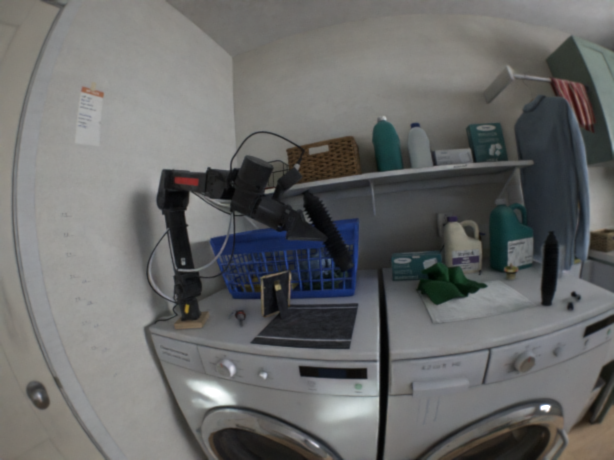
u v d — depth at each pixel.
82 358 0.398
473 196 1.002
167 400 0.638
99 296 0.505
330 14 1.004
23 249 0.289
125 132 0.622
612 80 0.347
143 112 0.690
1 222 0.235
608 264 0.548
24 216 0.295
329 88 1.154
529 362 0.301
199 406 0.595
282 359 0.477
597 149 0.558
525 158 0.800
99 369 0.438
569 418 0.254
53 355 0.309
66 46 0.320
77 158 0.456
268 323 0.623
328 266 0.841
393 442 0.422
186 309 0.617
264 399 0.509
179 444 0.601
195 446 0.668
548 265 0.371
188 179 0.534
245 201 0.445
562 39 0.614
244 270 1.320
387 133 0.904
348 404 0.446
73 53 0.355
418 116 1.042
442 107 0.999
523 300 0.442
